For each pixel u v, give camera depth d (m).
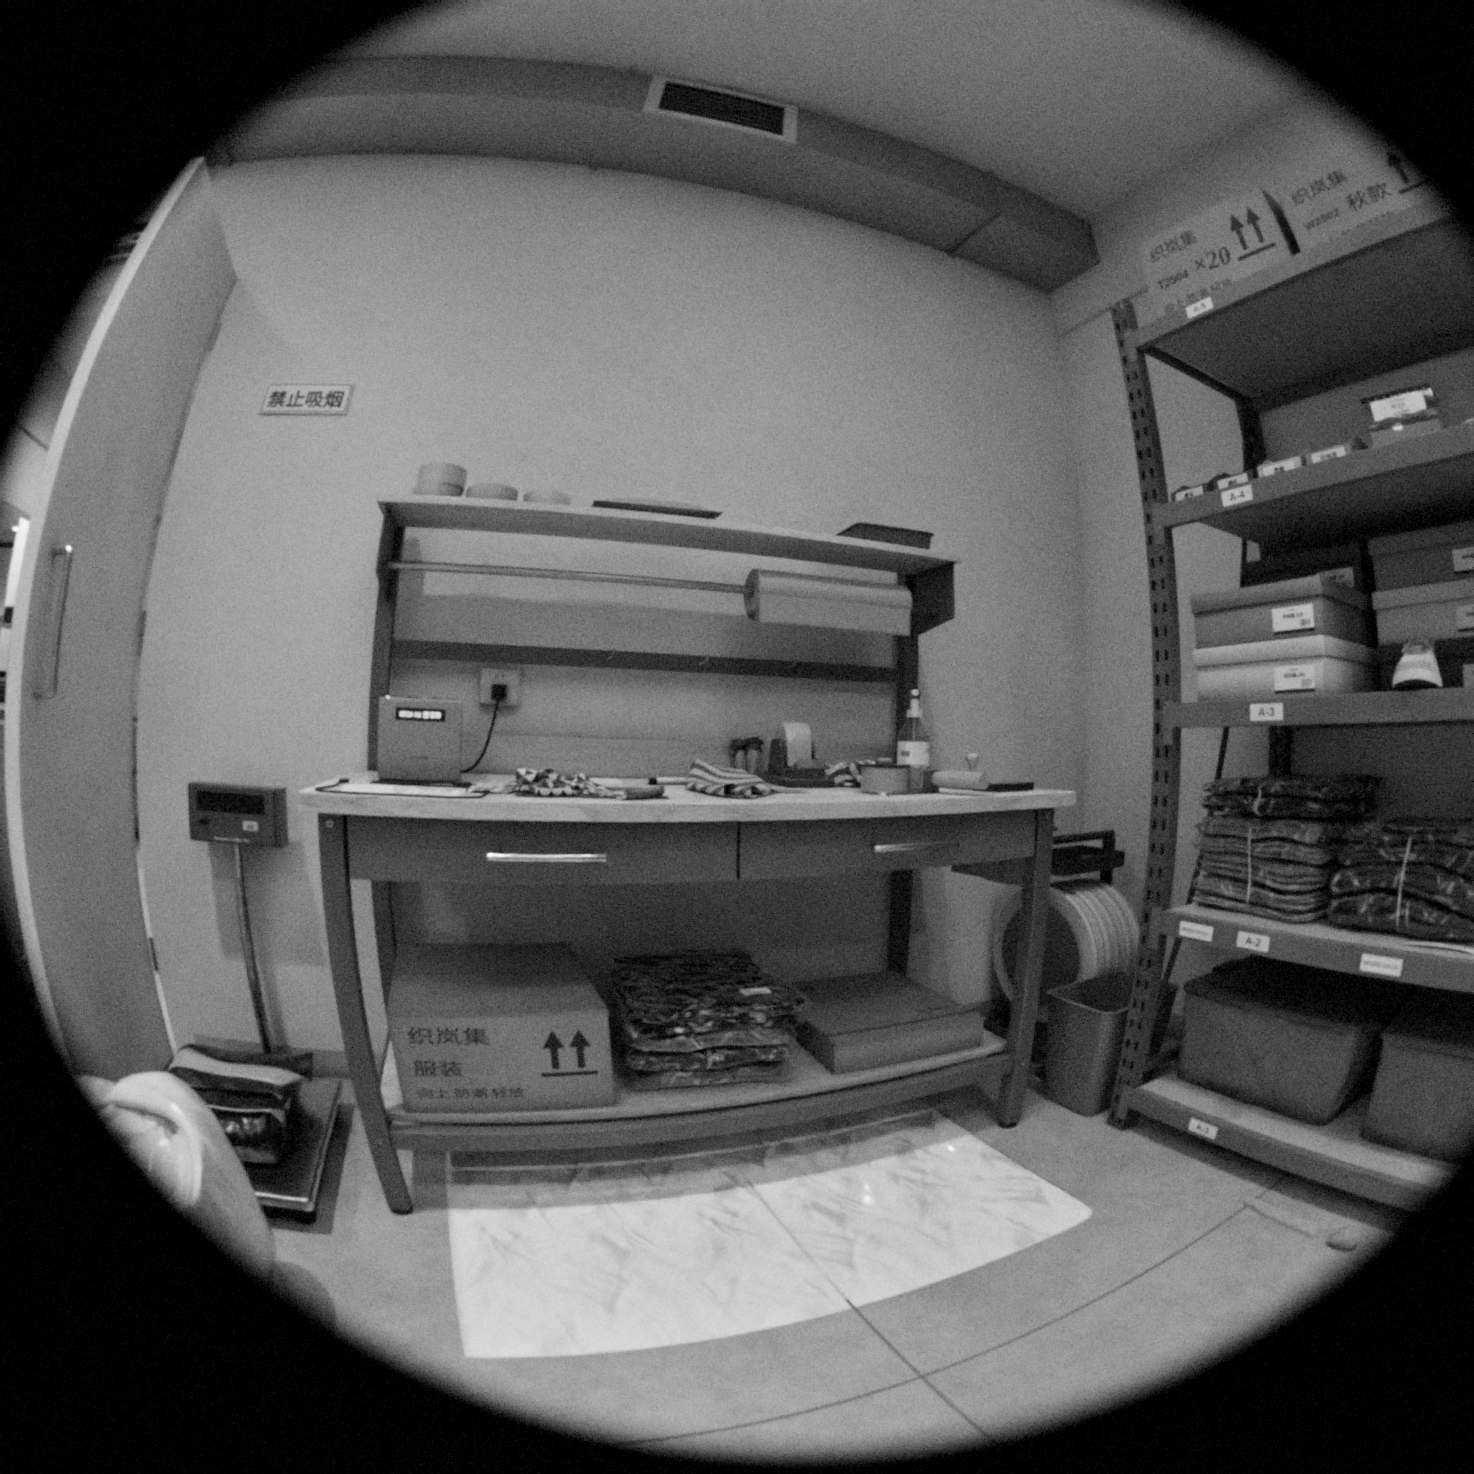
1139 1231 0.859
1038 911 1.360
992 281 2.189
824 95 1.567
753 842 1.139
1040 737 2.116
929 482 2.008
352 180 1.346
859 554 1.669
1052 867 1.747
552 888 1.551
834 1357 0.625
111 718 1.035
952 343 2.086
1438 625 0.978
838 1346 0.651
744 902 1.730
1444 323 0.939
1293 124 1.181
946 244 2.070
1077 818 2.166
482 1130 0.937
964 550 2.040
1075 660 2.190
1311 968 1.240
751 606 1.570
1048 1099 1.442
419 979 1.101
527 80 1.282
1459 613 0.932
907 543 1.672
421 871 0.935
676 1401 0.513
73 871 0.814
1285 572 1.316
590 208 1.638
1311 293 1.025
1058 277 2.188
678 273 1.738
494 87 1.246
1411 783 1.195
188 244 0.878
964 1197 1.059
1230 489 1.167
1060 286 2.246
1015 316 2.213
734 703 1.748
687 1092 1.152
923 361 2.034
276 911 1.282
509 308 1.554
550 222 1.593
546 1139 0.965
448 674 1.488
